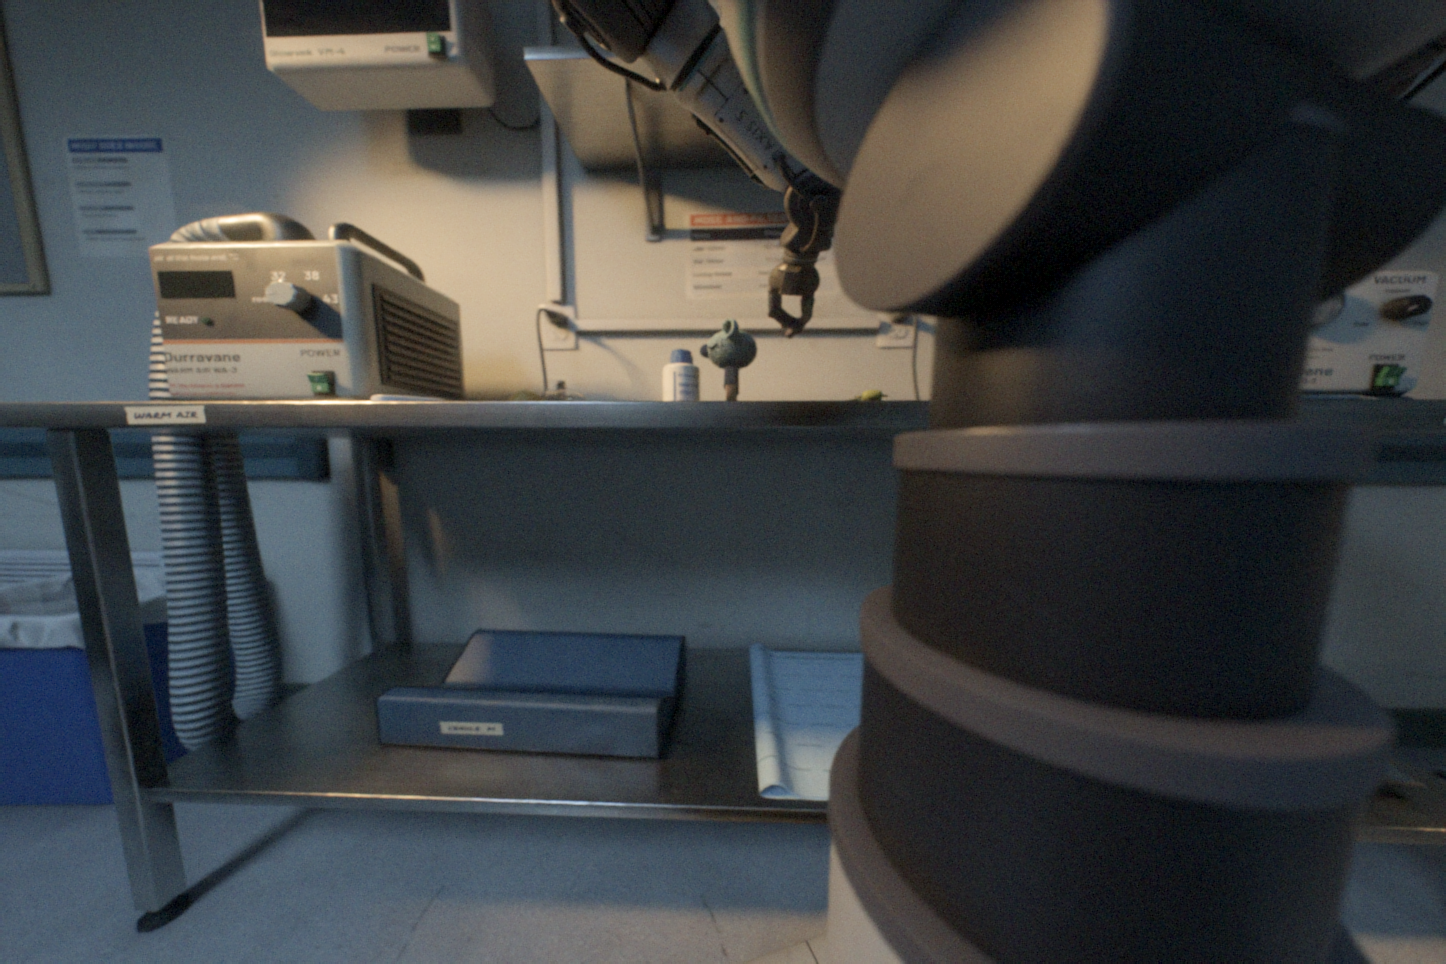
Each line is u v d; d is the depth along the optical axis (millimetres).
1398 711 887
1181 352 103
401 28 644
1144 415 106
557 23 791
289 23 649
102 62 828
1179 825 98
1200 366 102
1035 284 117
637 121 695
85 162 850
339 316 530
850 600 906
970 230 105
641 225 829
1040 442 109
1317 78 97
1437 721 888
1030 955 114
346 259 528
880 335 834
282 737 620
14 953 515
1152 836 99
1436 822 482
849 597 905
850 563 896
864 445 865
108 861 630
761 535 895
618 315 851
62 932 538
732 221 821
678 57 303
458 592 935
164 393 598
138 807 523
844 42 129
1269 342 101
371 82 687
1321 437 92
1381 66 136
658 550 907
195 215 857
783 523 891
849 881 154
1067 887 108
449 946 523
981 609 125
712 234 825
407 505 915
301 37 652
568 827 689
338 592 945
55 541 954
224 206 853
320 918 554
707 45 305
